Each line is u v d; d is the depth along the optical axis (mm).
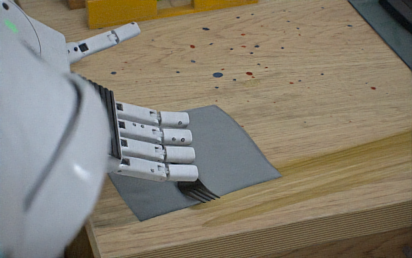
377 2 1390
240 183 1058
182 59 1273
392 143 1116
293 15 1368
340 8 1383
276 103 1186
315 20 1355
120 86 1221
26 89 255
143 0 1341
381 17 1354
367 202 1031
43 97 259
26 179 245
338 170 1076
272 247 1017
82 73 1247
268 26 1343
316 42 1306
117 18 1343
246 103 1187
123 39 1018
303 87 1215
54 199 245
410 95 1198
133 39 1317
